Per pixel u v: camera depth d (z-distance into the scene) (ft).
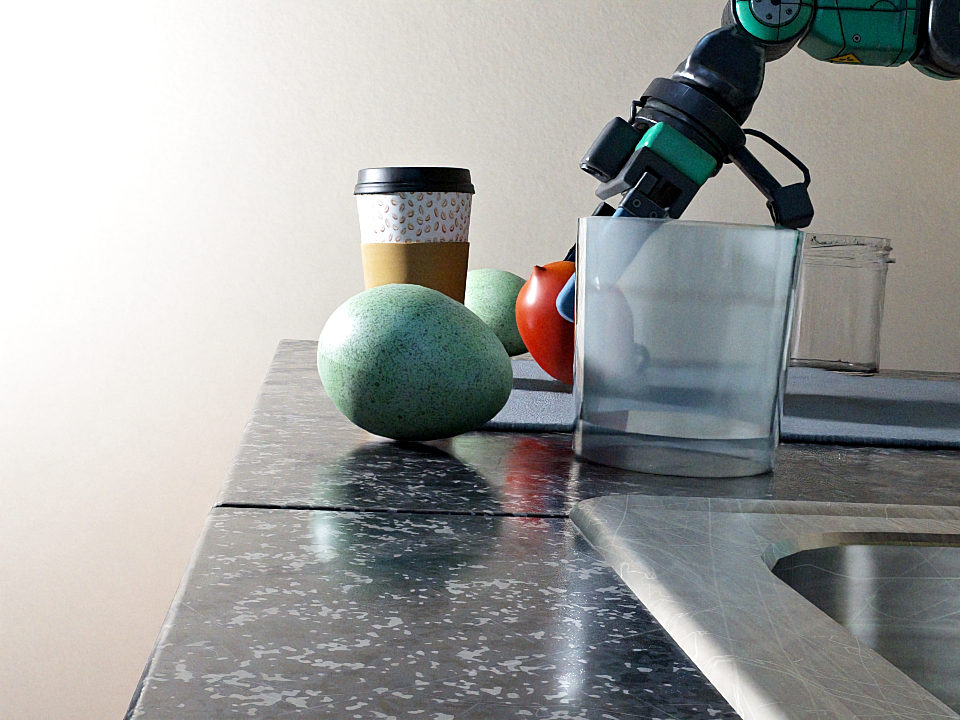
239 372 3.095
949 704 1.203
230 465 1.394
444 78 3.086
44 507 3.069
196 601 0.869
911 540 1.198
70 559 3.089
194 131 3.026
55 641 3.103
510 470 1.445
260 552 1.011
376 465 1.426
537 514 1.223
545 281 2.085
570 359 2.097
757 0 2.097
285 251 3.080
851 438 1.815
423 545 1.067
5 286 3.007
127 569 3.108
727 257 3.217
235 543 1.035
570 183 3.149
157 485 3.097
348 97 3.062
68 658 3.111
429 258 2.169
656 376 2.568
